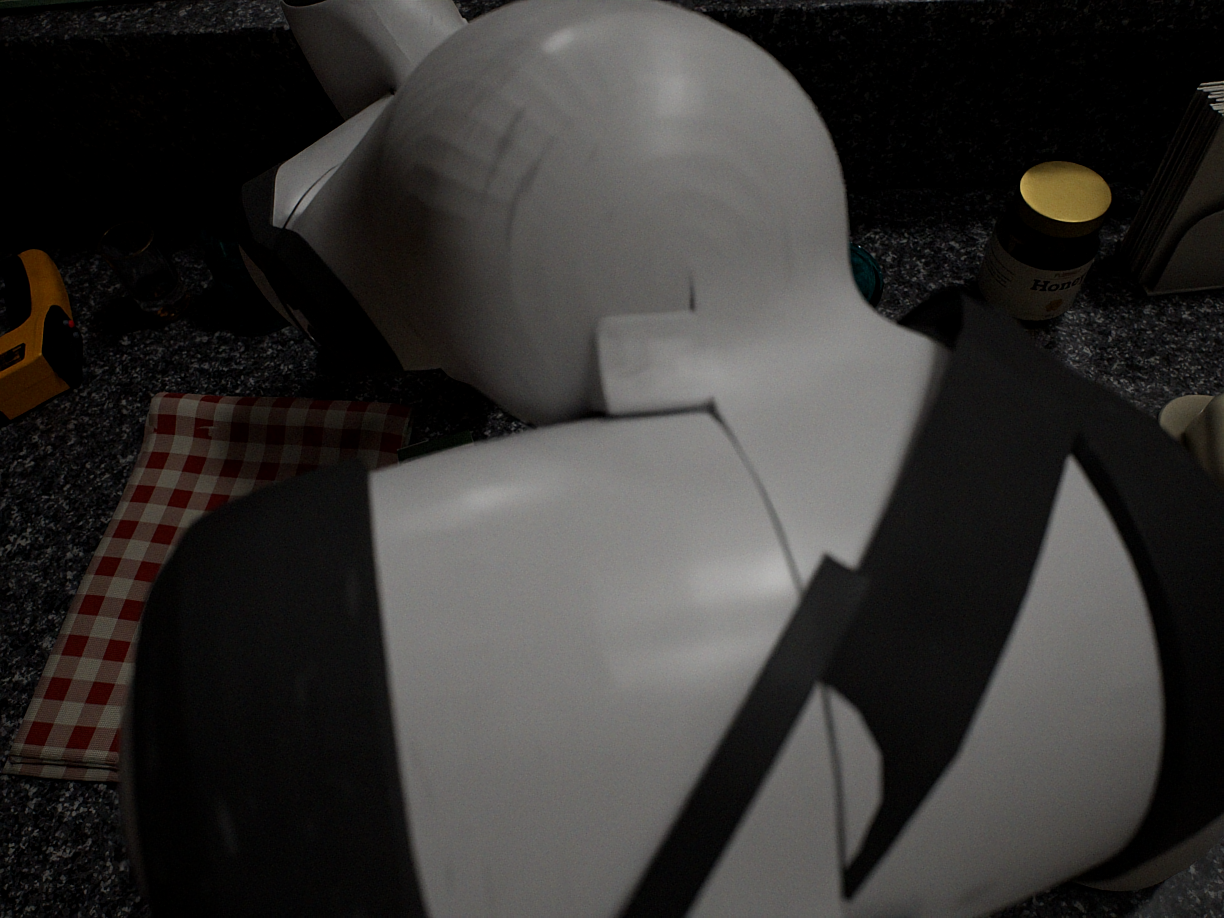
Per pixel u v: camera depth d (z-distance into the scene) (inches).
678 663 5.75
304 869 5.30
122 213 36.59
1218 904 21.63
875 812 5.97
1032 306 29.55
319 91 32.11
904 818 5.97
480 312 7.63
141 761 5.64
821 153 7.83
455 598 5.85
